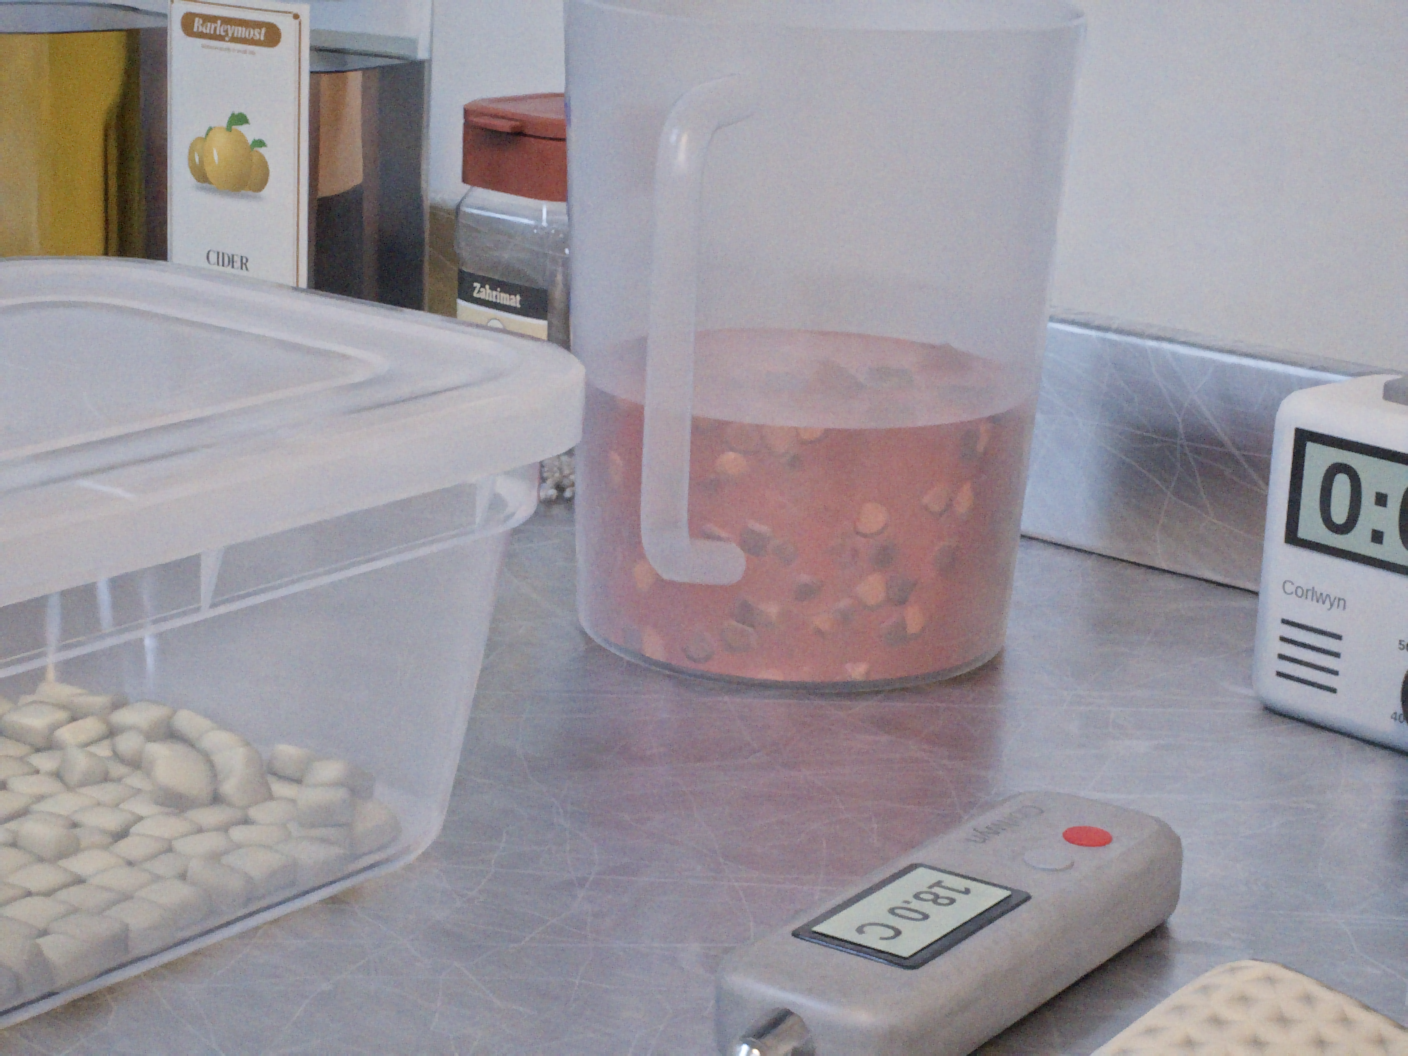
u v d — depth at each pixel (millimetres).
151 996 531
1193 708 703
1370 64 797
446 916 570
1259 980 489
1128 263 853
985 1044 527
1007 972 523
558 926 568
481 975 545
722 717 684
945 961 514
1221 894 596
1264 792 652
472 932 563
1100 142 852
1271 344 830
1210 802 645
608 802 630
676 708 688
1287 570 689
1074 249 864
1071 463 821
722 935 567
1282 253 823
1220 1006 480
